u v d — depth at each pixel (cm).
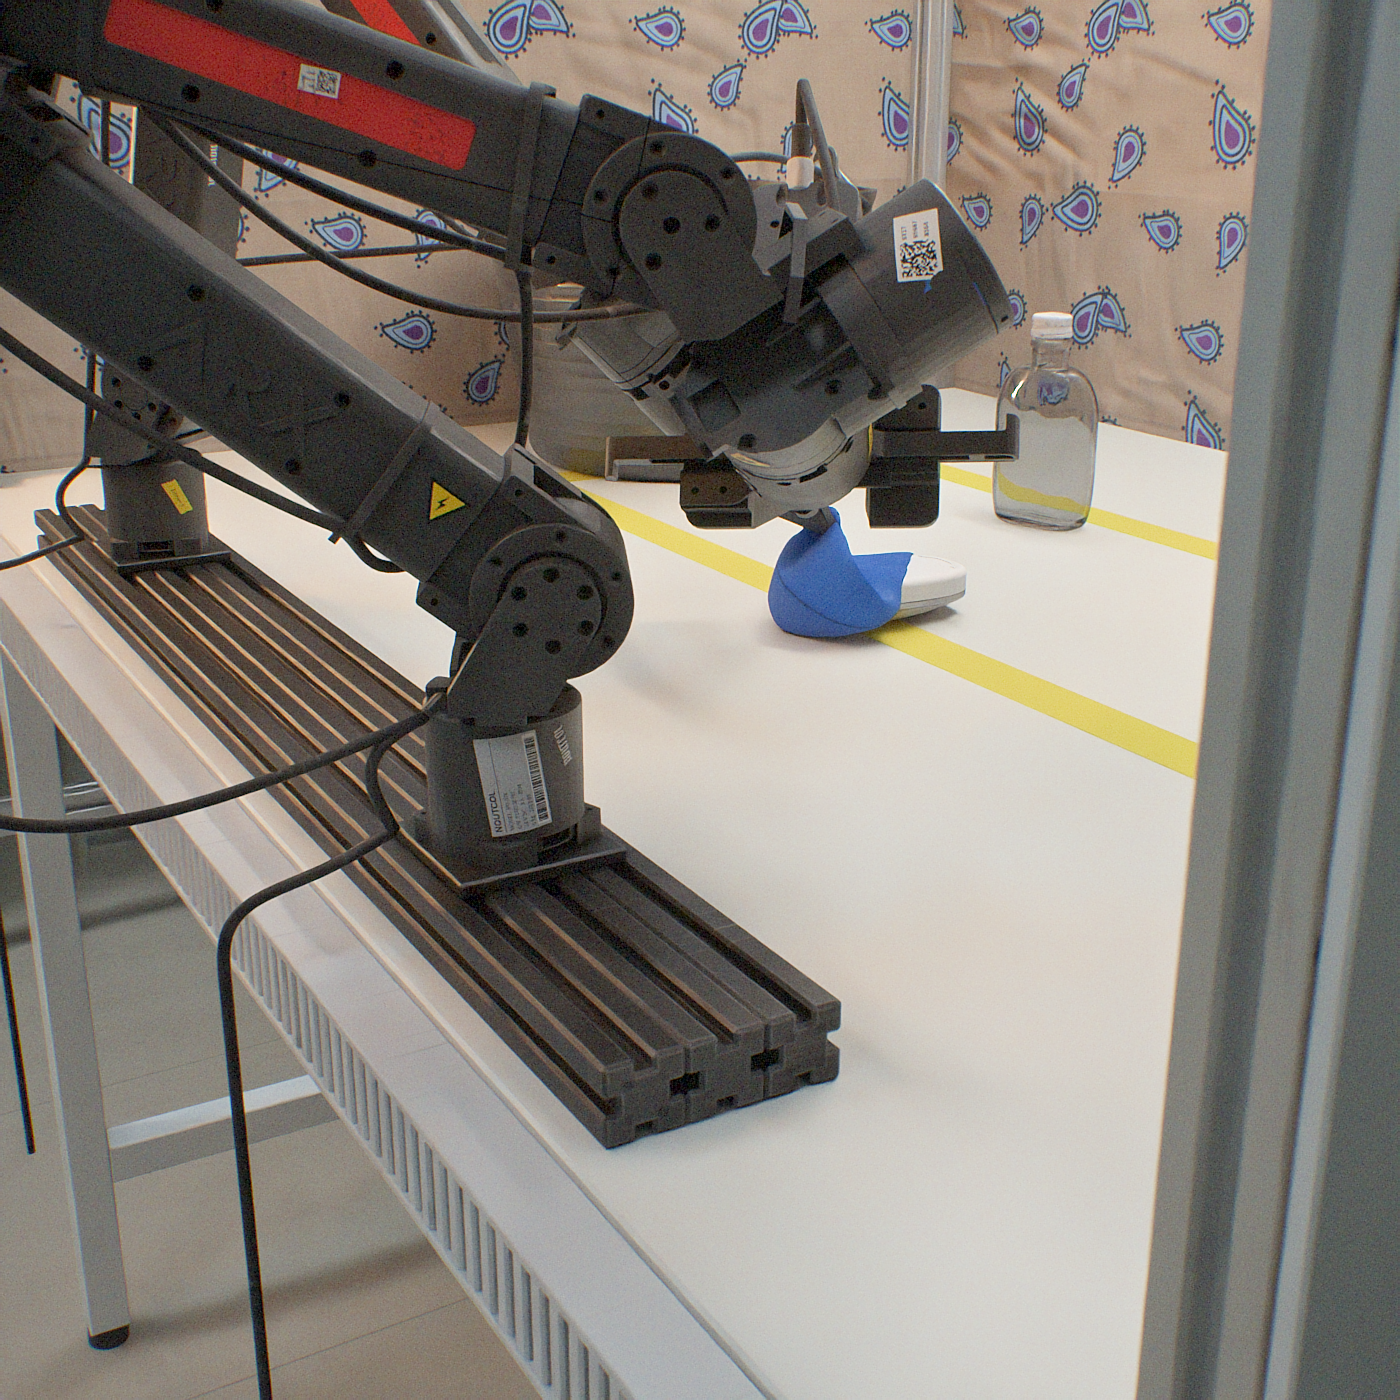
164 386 63.3
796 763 89.9
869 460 74.9
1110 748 91.7
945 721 95.5
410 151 61.4
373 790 68.8
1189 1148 31.8
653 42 171.0
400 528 65.6
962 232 63.4
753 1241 53.5
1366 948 28.1
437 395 170.6
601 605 67.0
